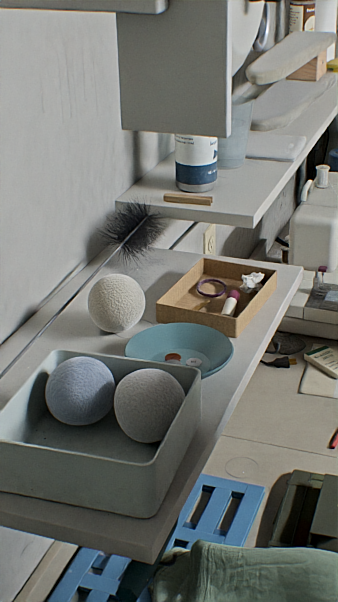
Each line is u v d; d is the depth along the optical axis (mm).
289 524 1315
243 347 1011
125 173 1319
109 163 1257
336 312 1809
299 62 1680
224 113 436
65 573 1247
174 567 1214
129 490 733
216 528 1335
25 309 1074
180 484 789
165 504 765
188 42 426
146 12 410
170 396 809
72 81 1110
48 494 764
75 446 839
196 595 1160
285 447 1524
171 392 811
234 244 1997
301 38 1848
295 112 1669
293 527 1310
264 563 1154
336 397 1658
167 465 762
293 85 1845
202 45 424
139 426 806
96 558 1280
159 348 994
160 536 734
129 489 733
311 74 1867
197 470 819
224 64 424
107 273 1201
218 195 1303
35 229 1070
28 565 1184
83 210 1195
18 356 950
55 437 853
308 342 1854
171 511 757
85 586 1217
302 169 2649
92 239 1237
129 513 745
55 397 830
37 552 1206
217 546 1172
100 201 1245
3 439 752
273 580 1145
